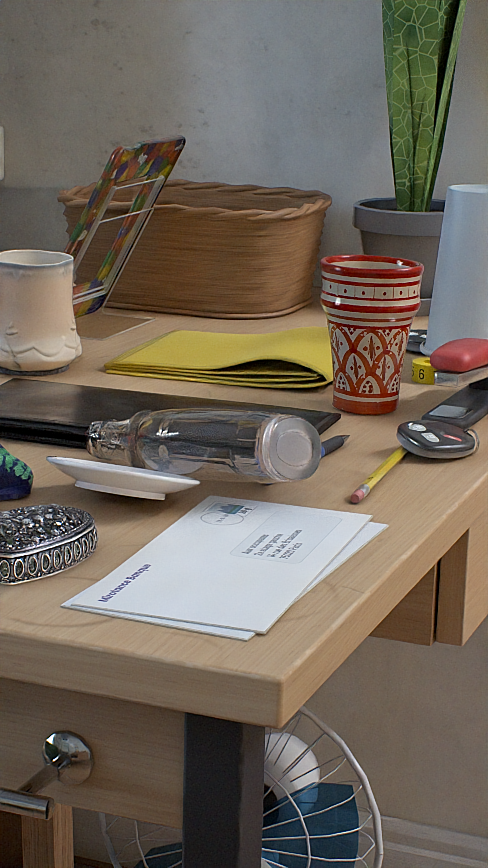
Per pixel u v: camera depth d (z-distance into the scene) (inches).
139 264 69.45
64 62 78.55
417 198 70.42
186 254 68.53
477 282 59.18
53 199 80.30
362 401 54.51
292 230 68.67
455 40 68.84
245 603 38.11
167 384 58.05
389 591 40.82
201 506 44.81
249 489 46.73
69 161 79.57
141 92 77.51
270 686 34.55
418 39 68.06
